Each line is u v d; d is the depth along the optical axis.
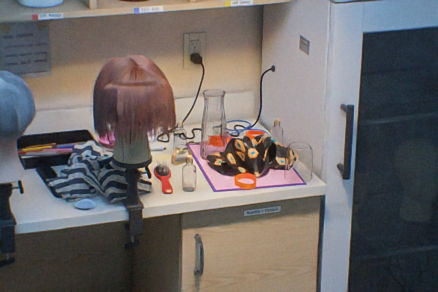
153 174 3.350
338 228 3.432
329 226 3.419
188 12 3.630
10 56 3.490
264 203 3.293
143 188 3.210
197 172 3.369
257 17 3.715
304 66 3.414
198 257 3.282
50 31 3.504
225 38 3.703
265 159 3.310
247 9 3.693
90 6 3.218
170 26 3.626
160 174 3.318
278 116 3.656
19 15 3.157
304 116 3.455
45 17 3.182
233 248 3.311
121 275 3.841
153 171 3.359
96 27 3.548
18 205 3.134
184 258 3.268
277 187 3.276
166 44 3.643
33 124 3.568
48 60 3.533
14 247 3.034
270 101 3.709
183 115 3.726
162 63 3.661
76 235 3.735
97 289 3.829
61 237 3.719
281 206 3.315
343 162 3.301
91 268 3.794
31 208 3.117
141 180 3.227
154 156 3.479
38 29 3.489
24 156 3.459
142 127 2.928
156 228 3.489
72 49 3.547
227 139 3.599
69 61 3.557
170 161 3.445
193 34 3.656
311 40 3.345
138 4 3.285
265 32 3.686
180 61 3.679
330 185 3.370
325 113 3.313
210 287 3.331
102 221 3.108
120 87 2.921
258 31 3.733
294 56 3.479
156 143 3.582
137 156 3.038
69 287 3.792
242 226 3.295
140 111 2.927
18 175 2.955
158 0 3.331
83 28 3.535
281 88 3.606
